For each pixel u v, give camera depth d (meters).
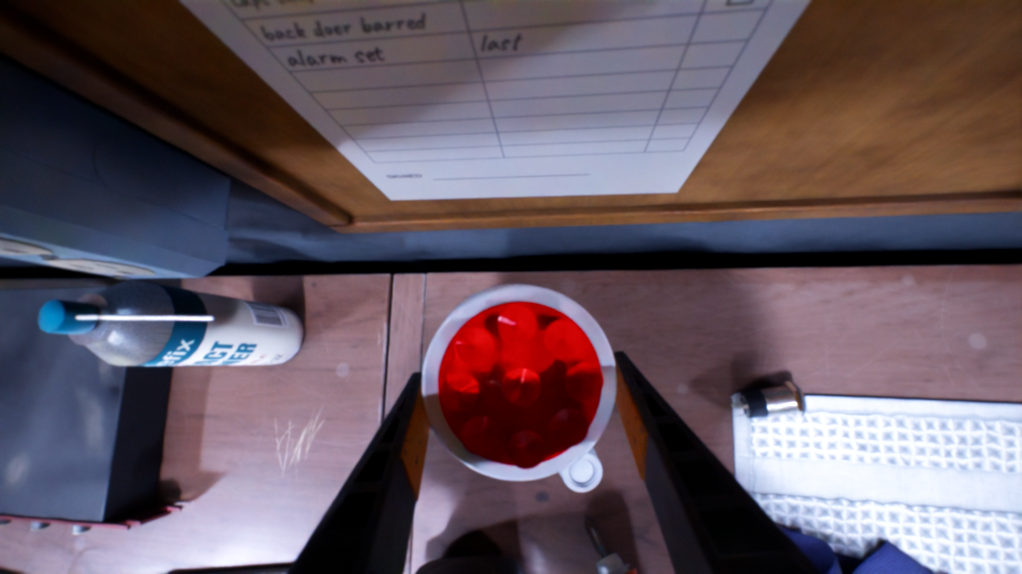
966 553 0.258
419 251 0.360
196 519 0.350
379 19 0.097
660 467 0.114
